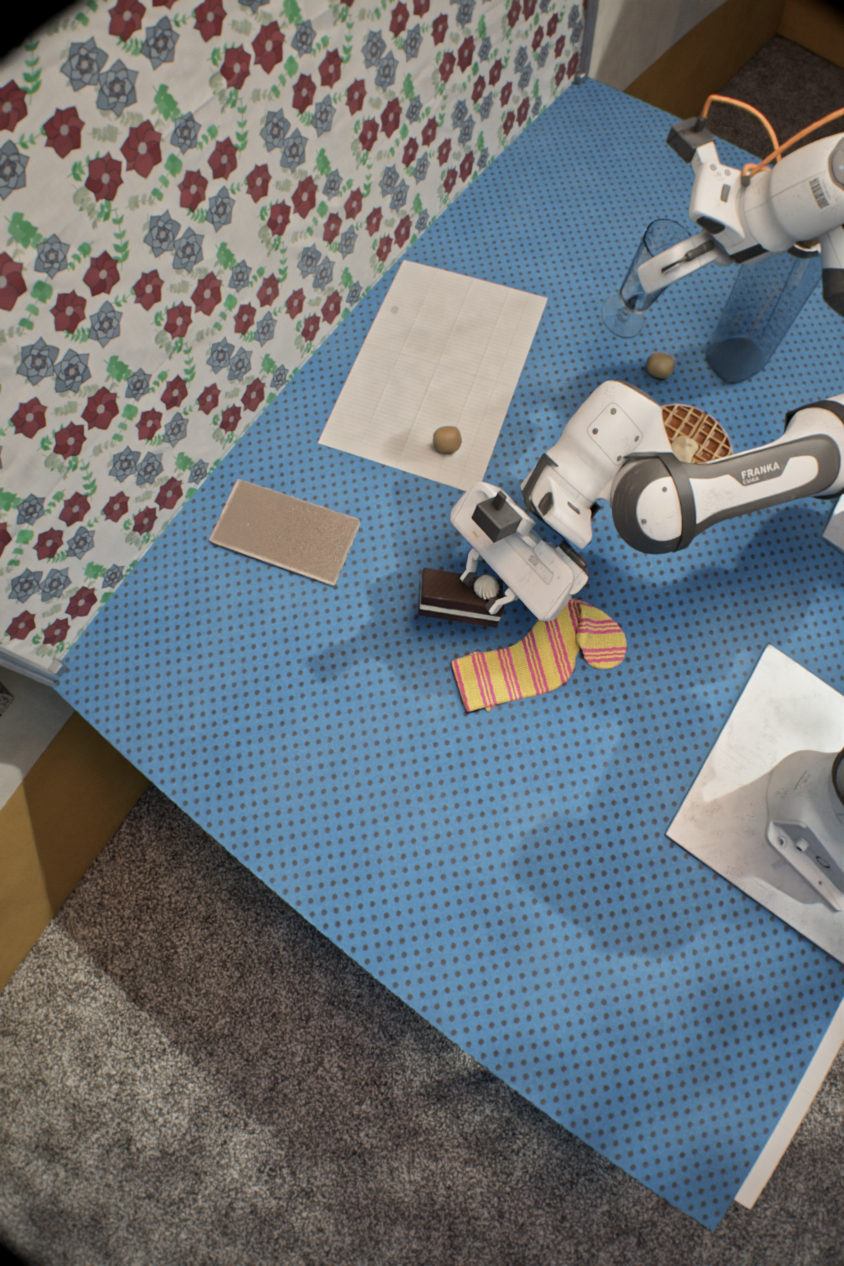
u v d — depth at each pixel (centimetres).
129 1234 145.2
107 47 52.4
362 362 112.0
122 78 56.1
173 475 98.9
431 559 101.3
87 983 163.8
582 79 132.6
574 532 73.5
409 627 98.2
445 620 98.4
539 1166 149.7
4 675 107.4
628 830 89.2
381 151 96.7
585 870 87.9
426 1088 155.7
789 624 96.8
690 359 110.7
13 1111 154.0
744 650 95.9
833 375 109.5
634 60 174.1
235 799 91.7
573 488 75.3
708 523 67.6
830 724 91.4
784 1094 78.8
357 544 102.3
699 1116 78.6
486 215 121.4
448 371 111.0
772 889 85.4
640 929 85.5
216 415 99.9
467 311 114.6
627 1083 80.1
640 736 92.8
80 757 141.1
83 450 80.7
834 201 55.7
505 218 121.1
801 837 83.1
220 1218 147.0
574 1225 145.3
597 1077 80.5
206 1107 155.0
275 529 102.4
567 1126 78.9
